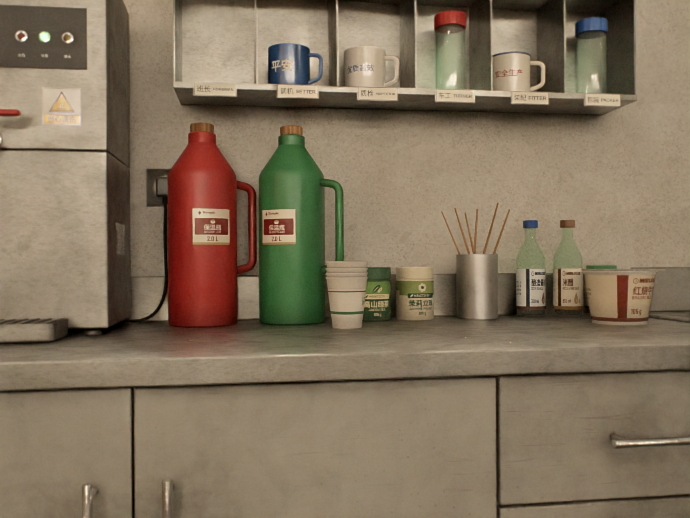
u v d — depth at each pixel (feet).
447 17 4.486
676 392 3.166
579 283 4.591
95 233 3.630
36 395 2.773
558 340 3.296
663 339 3.309
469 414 3.027
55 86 3.605
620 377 3.128
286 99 4.455
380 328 3.931
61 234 3.606
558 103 4.621
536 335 3.518
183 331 3.834
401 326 4.041
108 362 2.747
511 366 2.983
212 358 2.805
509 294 4.841
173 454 2.848
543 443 3.075
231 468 2.881
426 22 4.812
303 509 2.923
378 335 3.566
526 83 4.580
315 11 4.703
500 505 3.087
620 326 3.956
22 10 3.577
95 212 3.631
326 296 4.659
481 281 4.467
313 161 4.309
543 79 4.607
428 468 3.000
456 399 3.019
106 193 3.641
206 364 2.801
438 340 3.328
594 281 4.102
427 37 4.813
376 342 3.264
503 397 3.049
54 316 3.600
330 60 4.599
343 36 4.729
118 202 3.946
